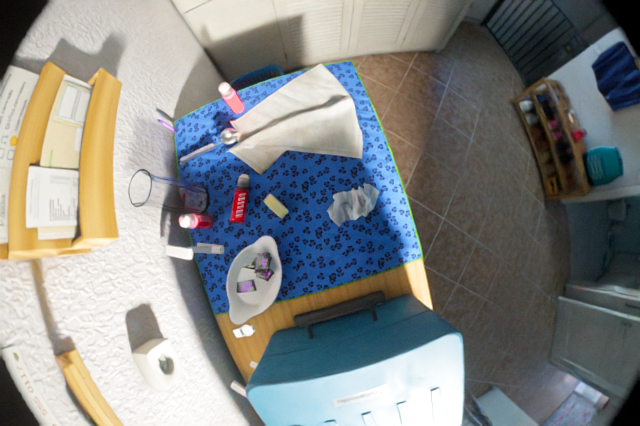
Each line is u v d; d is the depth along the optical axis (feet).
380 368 0.860
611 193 1.968
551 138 3.363
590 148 2.457
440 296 4.083
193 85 2.213
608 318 1.579
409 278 1.571
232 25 2.375
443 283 4.093
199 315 1.440
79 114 0.455
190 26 2.043
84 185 0.470
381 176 1.594
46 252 0.311
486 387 3.956
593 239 4.075
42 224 0.285
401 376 0.857
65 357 0.254
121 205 0.943
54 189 0.354
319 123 1.603
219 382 1.272
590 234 4.085
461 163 4.180
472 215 4.140
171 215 1.477
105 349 0.520
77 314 0.441
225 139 1.579
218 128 1.615
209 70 2.845
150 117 1.321
